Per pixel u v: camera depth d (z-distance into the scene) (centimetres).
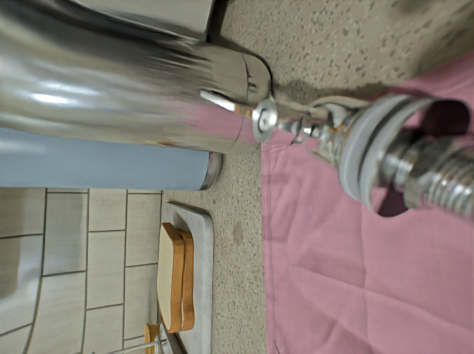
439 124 7.1
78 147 19.3
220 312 25.3
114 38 12.4
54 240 48.6
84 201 50.9
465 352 8.4
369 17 11.2
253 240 19.8
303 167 14.7
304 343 14.2
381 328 10.2
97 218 52.0
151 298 56.8
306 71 14.8
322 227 13.2
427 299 8.9
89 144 19.6
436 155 6.3
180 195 41.9
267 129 8.3
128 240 54.6
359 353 11.1
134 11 21.1
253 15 20.8
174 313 29.4
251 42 21.0
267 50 18.7
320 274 13.3
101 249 52.3
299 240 14.8
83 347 51.0
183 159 23.1
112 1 20.3
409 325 9.4
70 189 49.8
